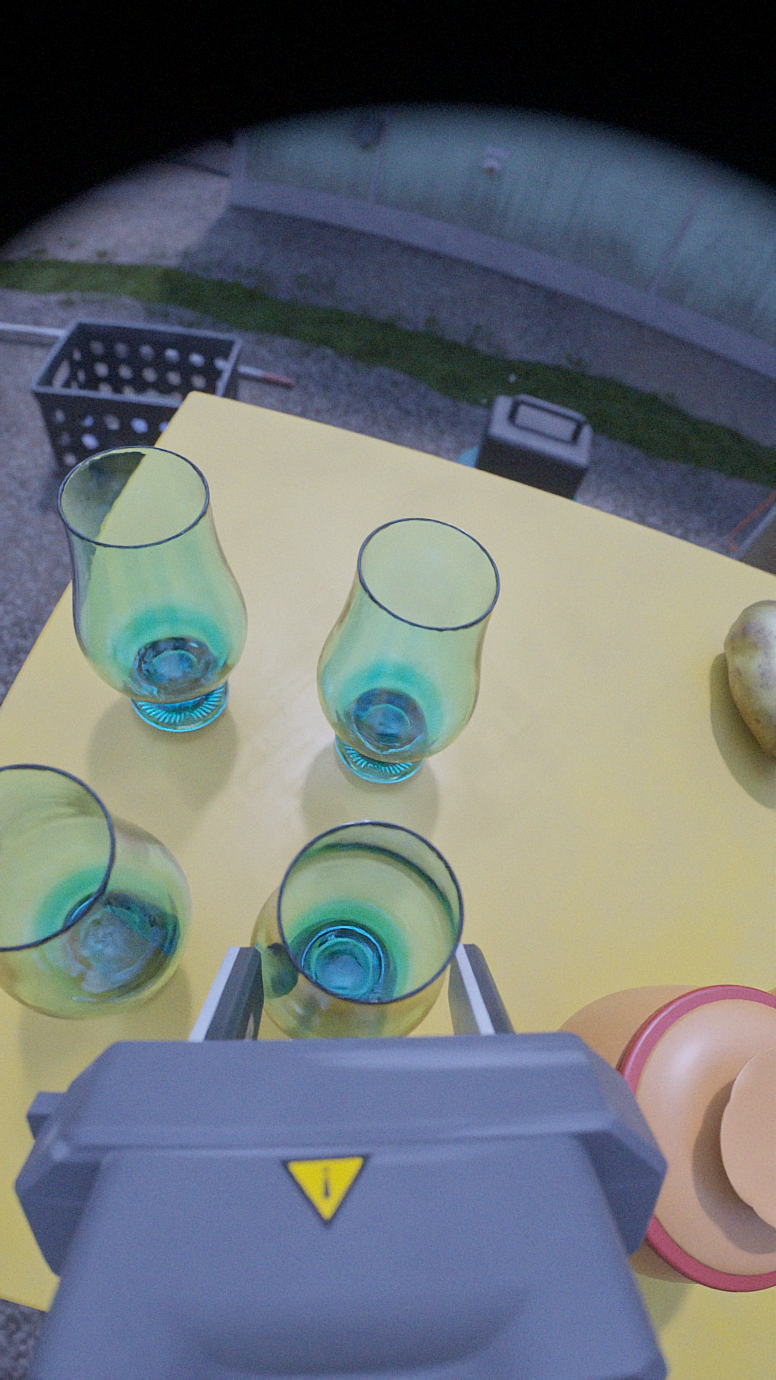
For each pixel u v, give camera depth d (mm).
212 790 275
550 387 2096
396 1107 106
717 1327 235
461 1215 90
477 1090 110
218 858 265
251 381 1811
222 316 1918
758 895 316
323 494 353
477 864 289
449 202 2178
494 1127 104
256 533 333
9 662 1318
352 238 2285
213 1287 77
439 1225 88
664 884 307
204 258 2041
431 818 293
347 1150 100
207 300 1940
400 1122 103
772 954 305
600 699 341
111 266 1936
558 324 2316
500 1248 85
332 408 1834
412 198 2181
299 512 344
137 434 1435
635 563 388
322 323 2003
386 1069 114
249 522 334
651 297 2379
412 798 294
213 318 1905
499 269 2394
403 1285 79
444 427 1905
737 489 2135
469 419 1948
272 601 318
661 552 398
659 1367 72
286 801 280
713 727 351
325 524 345
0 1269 193
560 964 280
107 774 267
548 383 2121
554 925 286
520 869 293
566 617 357
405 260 2285
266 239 2167
